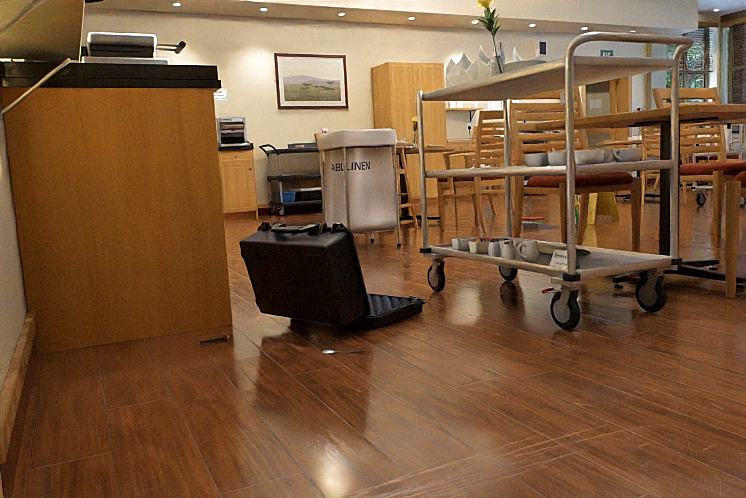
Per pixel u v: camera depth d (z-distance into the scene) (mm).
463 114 9921
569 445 1228
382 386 1615
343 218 4353
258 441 1323
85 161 2108
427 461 1193
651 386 1515
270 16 8433
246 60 8399
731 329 1958
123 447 1329
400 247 4383
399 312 2276
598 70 2029
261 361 1887
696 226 4682
